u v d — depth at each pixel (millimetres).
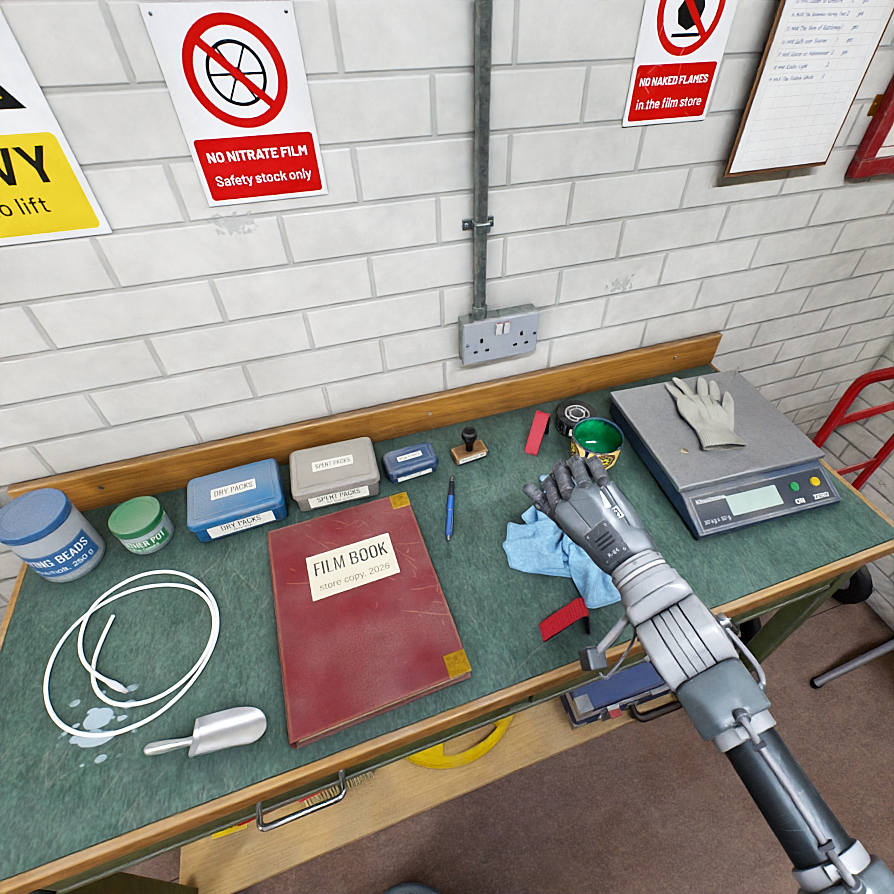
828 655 1582
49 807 570
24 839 550
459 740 1189
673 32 691
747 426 946
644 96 736
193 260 681
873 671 1548
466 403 1008
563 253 872
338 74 599
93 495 855
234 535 835
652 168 822
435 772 1142
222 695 657
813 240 1061
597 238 875
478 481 923
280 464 949
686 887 1187
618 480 928
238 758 606
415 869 1207
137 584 769
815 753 1388
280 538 800
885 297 1290
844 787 1332
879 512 879
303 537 802
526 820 1277
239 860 1030
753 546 827
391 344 877
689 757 1379
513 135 713
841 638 1621
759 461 881
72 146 562
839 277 1172
